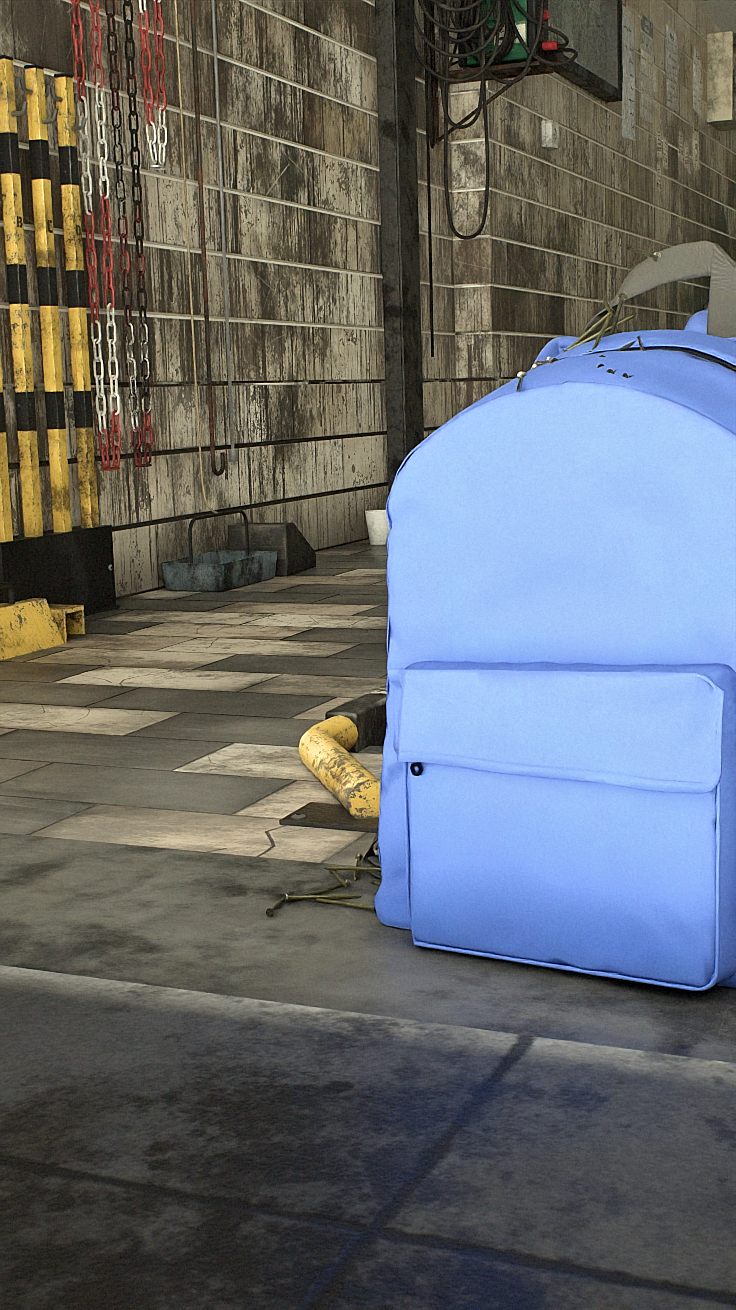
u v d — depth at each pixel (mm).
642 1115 883
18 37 2869
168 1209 796
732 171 8297
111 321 3121
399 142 4349
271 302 3818
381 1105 905
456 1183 813
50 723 2011
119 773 1730
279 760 1768
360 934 1192
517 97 5064
